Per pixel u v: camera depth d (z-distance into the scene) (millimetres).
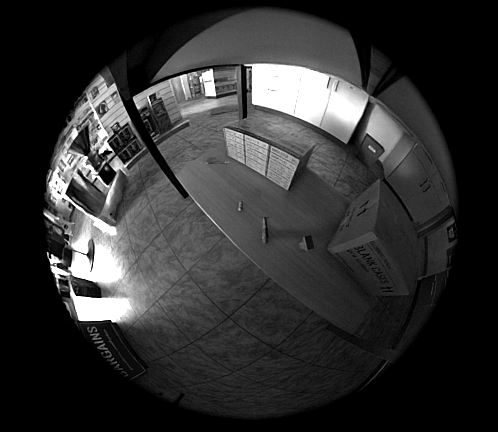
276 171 474
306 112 1064
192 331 392
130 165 974
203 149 1000
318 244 411
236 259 595
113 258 514
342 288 326
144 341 250
